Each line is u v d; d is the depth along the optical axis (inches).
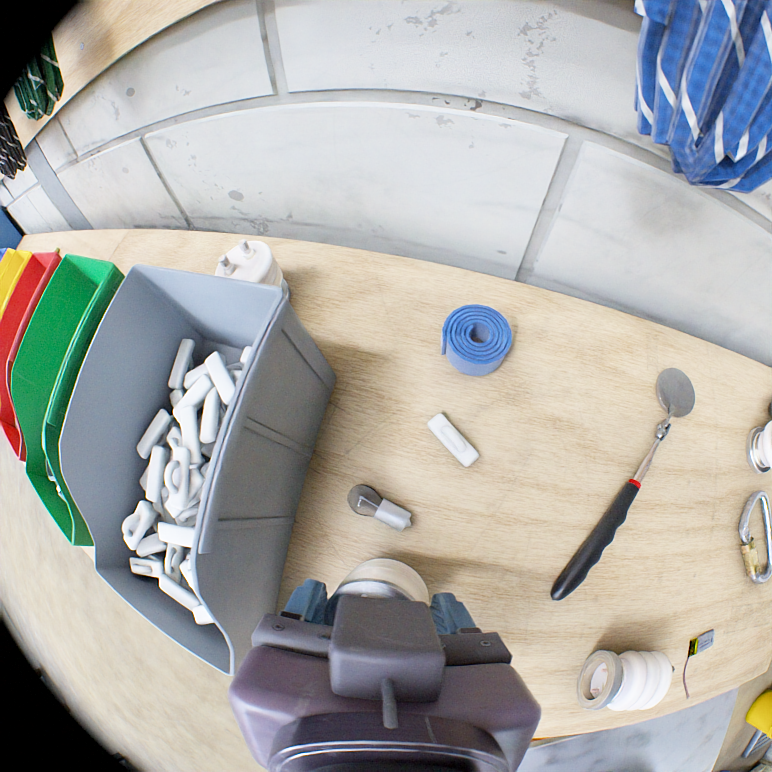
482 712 2.26
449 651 3.57
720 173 3.58
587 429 10.23
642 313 13.31
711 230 8.30
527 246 11.69
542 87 6.12
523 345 11.19
